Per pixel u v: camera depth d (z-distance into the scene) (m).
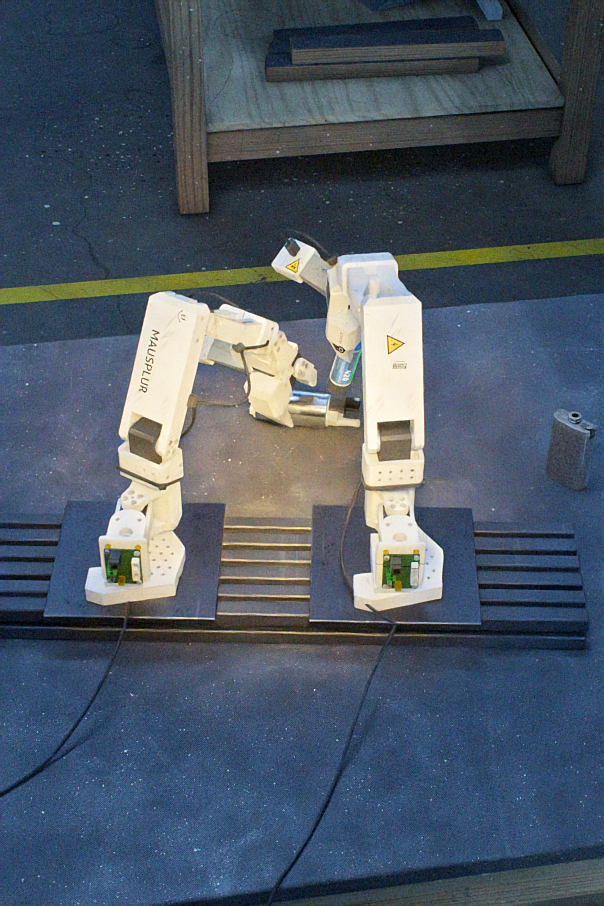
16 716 1.386
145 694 1.407
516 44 3.750
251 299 3.298
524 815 1.308
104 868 1.265
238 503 1.607
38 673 1.426
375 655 1.446
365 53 3.573
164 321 1.378
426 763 1.349
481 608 1.437
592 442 1.591
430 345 1.821
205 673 1.427
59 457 1.661
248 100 3.520
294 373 1.599
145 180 3.675
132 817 1.304
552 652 1.450
